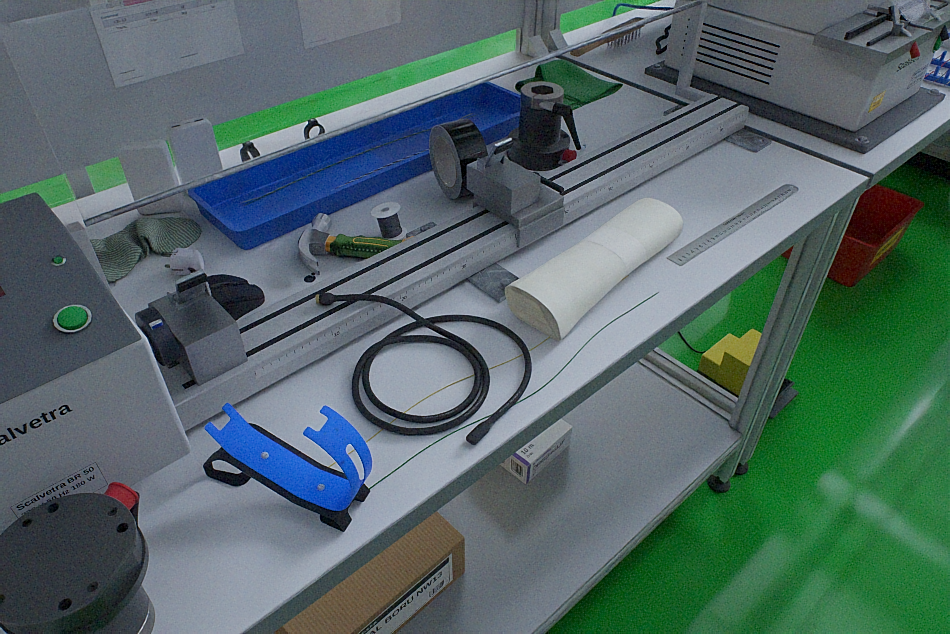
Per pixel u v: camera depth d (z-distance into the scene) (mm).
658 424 1602
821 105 1288
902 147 1257
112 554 519
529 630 1244
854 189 1150
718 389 1728
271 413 780
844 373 2034
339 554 651
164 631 596
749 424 1567
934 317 2222
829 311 2243
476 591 1298
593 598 1519
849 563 1582
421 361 843
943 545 1617
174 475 717
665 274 973
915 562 1585
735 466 1684
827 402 1949
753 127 1316
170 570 638
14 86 960
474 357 838
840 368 2050
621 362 854
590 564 1340
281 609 616
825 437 1856
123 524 541
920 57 1304
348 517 671
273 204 1102
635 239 956
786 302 1345
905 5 1287
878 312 2240
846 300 2285
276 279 963
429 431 753
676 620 1483
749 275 1011
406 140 1266
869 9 1306
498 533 1389
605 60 1563
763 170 1193
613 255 928
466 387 811
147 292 940
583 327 890
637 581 1548
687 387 1766
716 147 1255
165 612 609
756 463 1791
